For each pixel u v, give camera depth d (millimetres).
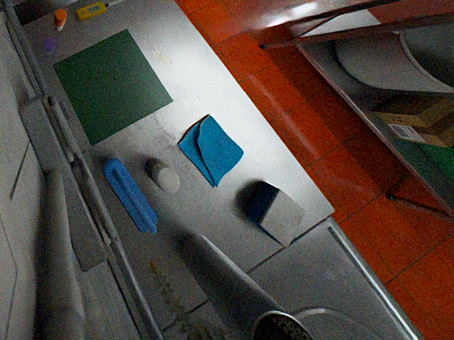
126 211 468
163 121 524
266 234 446
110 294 263
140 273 433
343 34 1021
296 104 1309
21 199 125
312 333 419
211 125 508
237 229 450
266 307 297
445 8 1471
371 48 1042
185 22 607
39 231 129
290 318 305
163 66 569
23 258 88
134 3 633
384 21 1458
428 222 1101
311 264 452
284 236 414
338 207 1136
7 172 123
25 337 67
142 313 247
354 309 428
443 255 1057
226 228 452
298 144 1238
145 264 438
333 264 451
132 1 635
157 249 445
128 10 626
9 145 148
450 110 951
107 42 595
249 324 291
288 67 1383
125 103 540
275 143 500
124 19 617
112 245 268
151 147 507
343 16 1254
